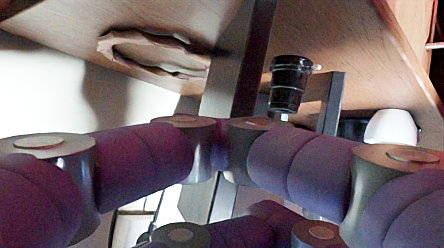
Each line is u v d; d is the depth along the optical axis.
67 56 0.479
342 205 0.064
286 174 0.074
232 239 0.107
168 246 0.097
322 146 0.071
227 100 0.202
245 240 0.108
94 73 0.512
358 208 0.061
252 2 0.203
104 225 0.541
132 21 0.305
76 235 0.061
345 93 0.428
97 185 0.064
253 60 0.191
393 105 0.448
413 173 0.053
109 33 0.330
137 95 0.573
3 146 0.060
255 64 0.191
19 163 0.050
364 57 0.299
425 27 0.399
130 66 0.428
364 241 0.060
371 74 0.340
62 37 0.391
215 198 0.177
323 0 0.215
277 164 0.076
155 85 0.581
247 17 0.206
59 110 0.475
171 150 0.079
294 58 0.319
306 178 0.069
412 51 0.303
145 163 0.072
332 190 0.064
